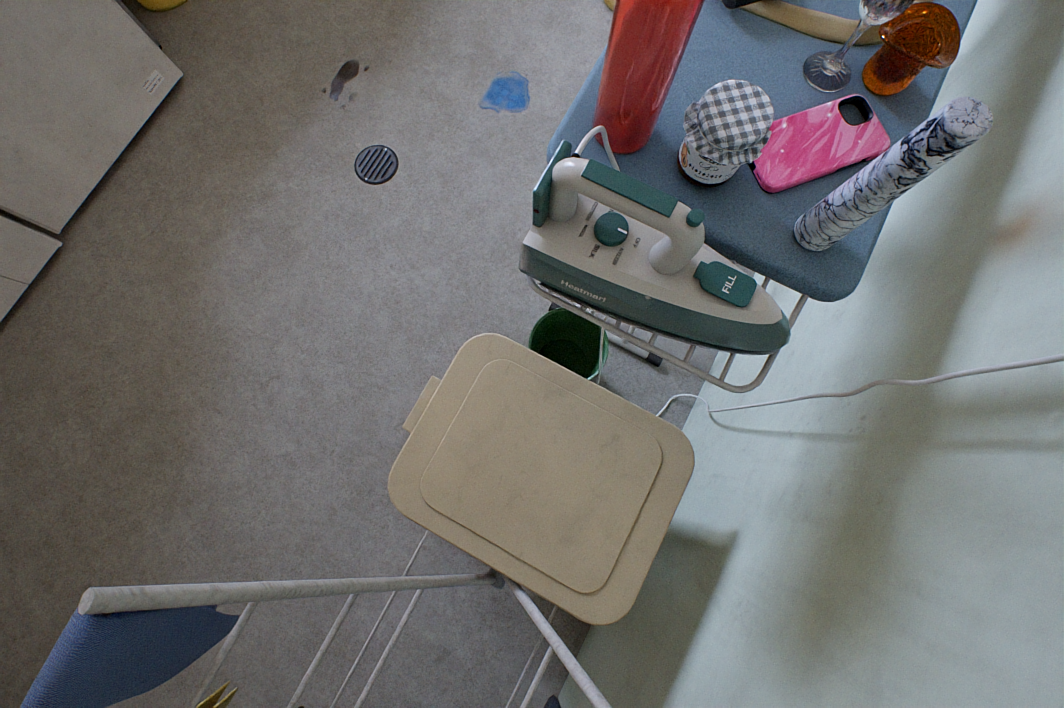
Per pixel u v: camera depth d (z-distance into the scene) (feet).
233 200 4.900
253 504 4.282
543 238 1.436
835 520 1.824
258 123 5.081
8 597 4.151
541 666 1.912
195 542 4.222
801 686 1.581
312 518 4.250
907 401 1.774
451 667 3.990
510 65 5.183
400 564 4.161
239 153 5.010
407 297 4.659
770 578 2.027
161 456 4.380
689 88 1.715
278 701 3.957
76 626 0.975
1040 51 2.068
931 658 1.226
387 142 5.012
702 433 3.782
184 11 5.390
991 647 1.109
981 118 1.013
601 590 2.230
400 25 5.310
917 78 1.709
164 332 4.622
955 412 1.541
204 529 4.244
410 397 4.458
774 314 1.388
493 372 2.438
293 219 4.847
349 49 5.255
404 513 2.313
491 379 2.431
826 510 1.903
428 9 5.349
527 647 4.013
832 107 1.647
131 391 4.508
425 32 5.286
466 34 5.273
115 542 4.232
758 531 2.299
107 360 4.573
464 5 5.353
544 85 5.126
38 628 4.097
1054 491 1.147
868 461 1.813
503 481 2.327
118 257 4.789
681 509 3.398
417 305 4.641
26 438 4.431
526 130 5.017
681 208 1.174
